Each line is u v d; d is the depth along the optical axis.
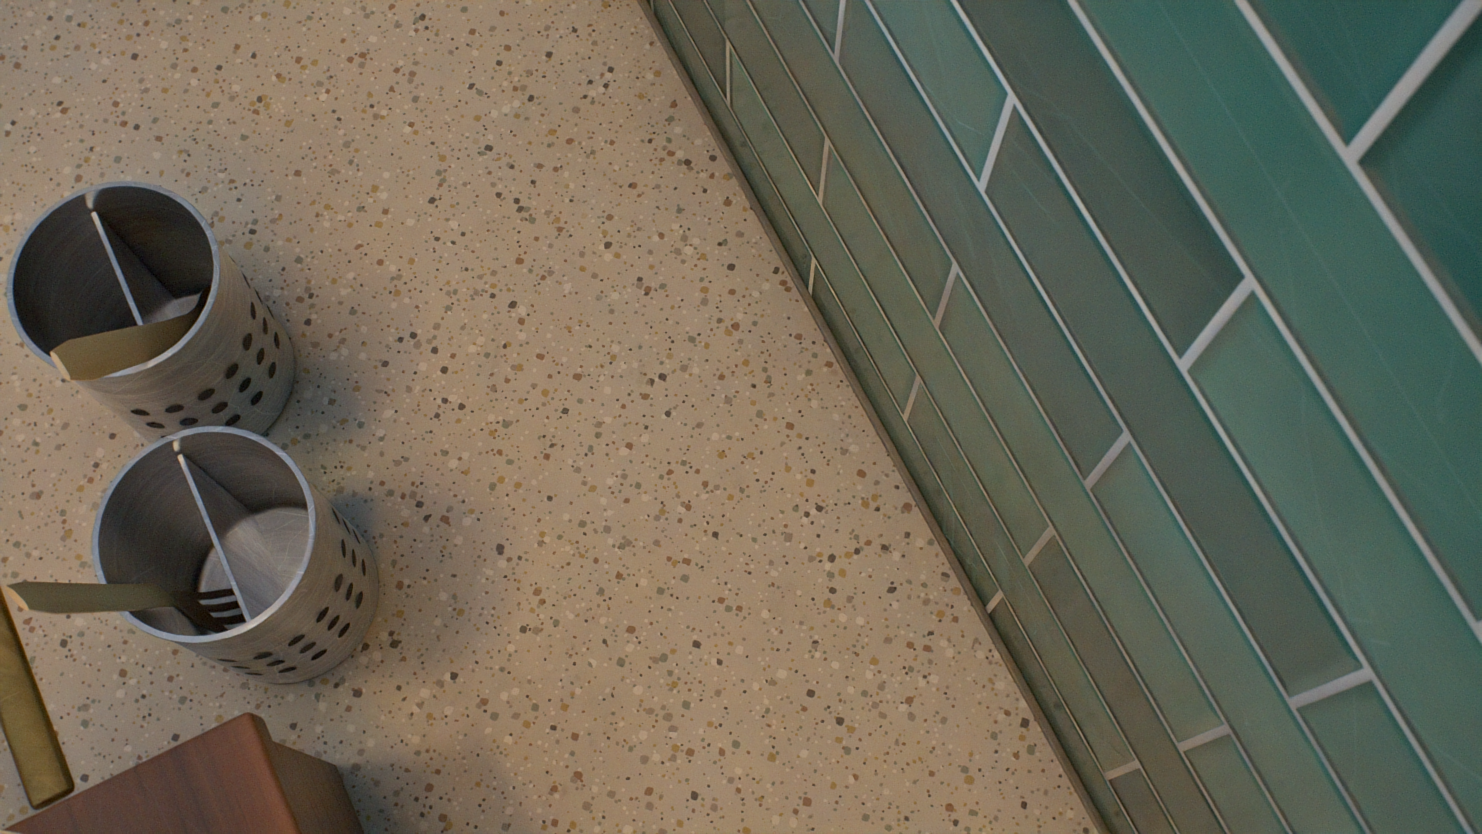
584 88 0.695
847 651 0.623
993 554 0.575
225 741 0.495
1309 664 0.357
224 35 0.703
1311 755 0.380
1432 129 0.231
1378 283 0.262
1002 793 0.607
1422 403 0.266
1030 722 0.615
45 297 0.582
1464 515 0.269
